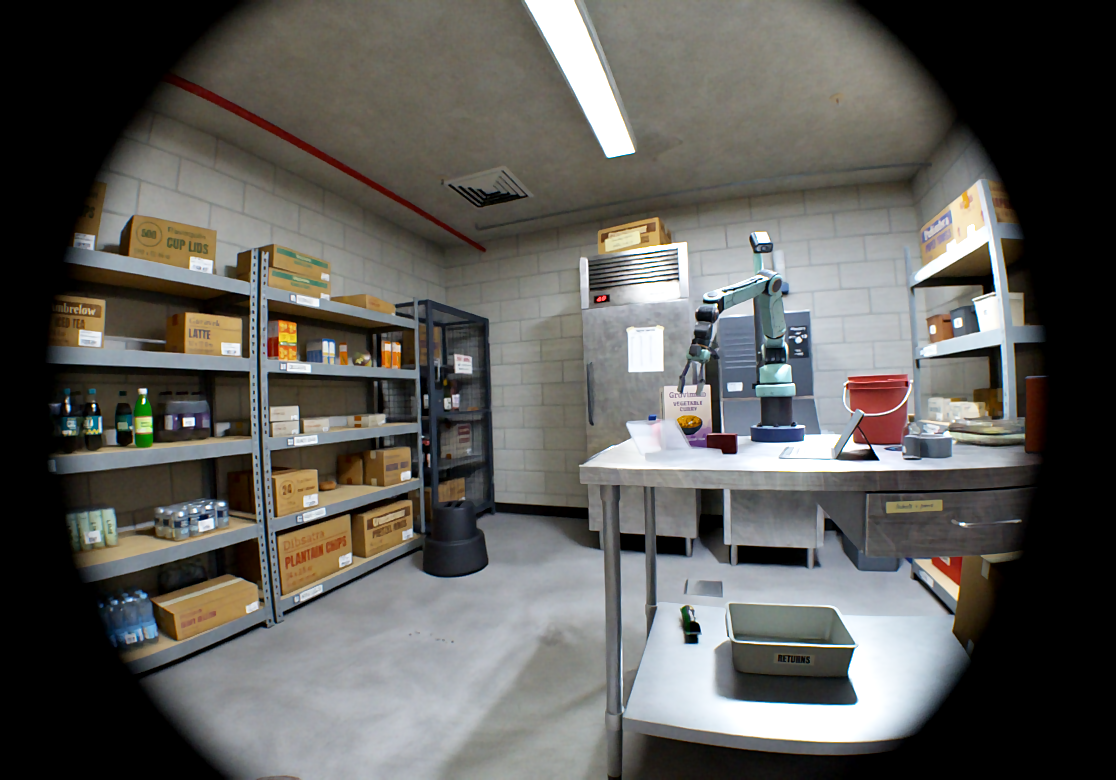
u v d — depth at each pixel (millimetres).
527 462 3977
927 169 2542
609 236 3122
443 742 1246
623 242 3068
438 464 3254
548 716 1368
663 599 2206
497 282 4086
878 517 804
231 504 2205
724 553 2807
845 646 1069
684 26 1633
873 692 995
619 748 1046
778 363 1399
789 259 3183
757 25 1594
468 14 1557
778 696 1051
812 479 855
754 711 1005
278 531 2152
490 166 2784
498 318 4083
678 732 980
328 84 1886
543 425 3920
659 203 3418
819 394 3116
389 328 3215
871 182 2941
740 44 1717
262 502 1988
